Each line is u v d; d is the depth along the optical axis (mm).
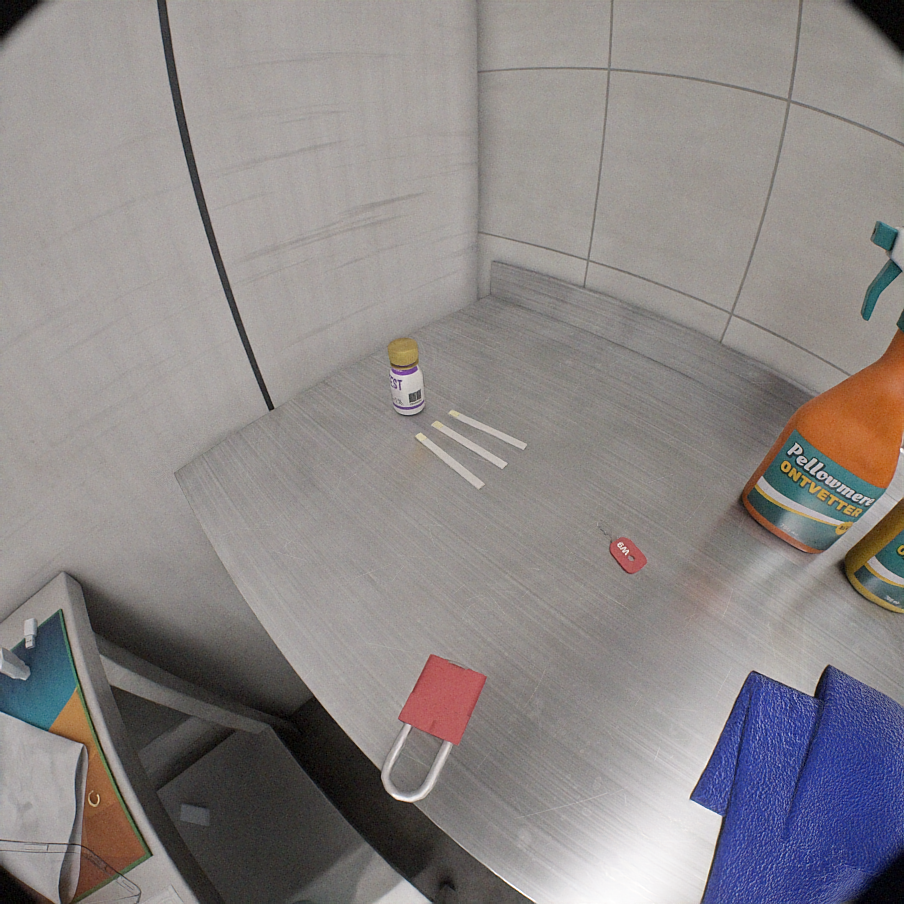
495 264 573
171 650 500
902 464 268
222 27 187
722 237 333
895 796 89
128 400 319
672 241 378
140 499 374
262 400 448
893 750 109
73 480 300
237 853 488
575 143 382
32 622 253
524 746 196
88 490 317
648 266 418
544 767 185
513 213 506
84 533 329
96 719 213
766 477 272
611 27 254
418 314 573
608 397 422
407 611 262
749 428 381
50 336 231
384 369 471
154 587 434
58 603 285
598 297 484
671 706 201
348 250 429
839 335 285
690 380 446
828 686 176
